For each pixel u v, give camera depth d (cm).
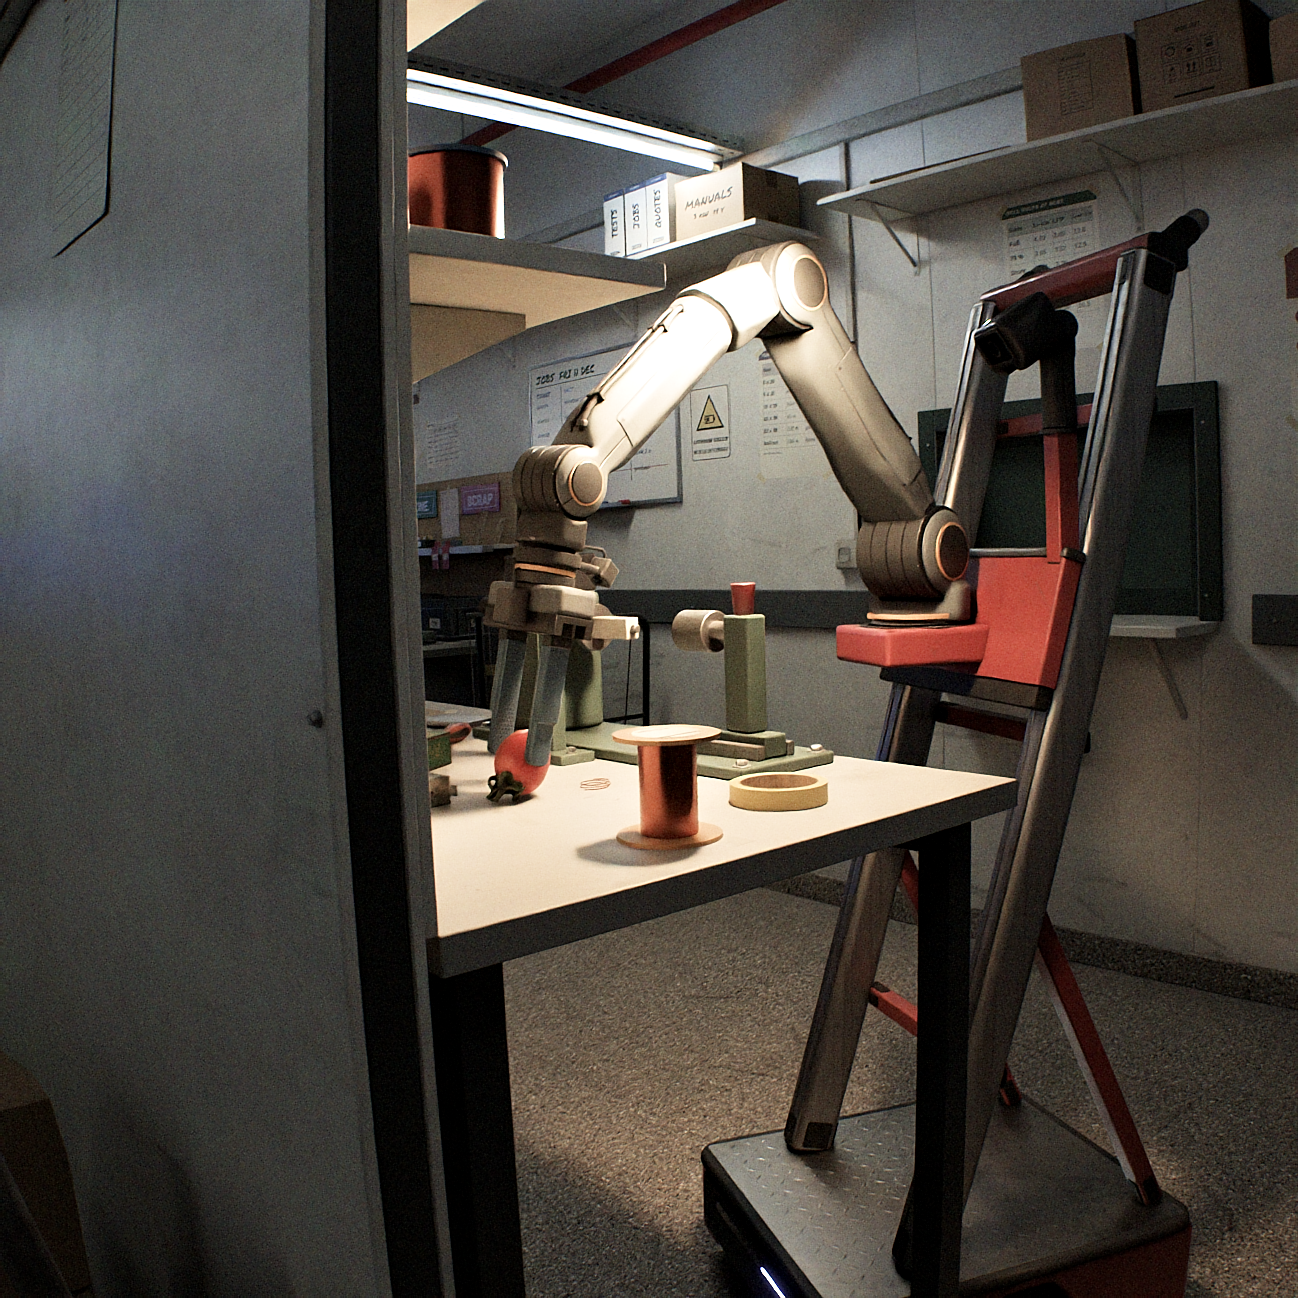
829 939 352.6
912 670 179.0
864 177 353.8
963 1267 150.8
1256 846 280.6
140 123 92.5
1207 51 241.5
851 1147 187.1
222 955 89.4
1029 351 141.9
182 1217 107.5
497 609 120.5
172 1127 105.7
